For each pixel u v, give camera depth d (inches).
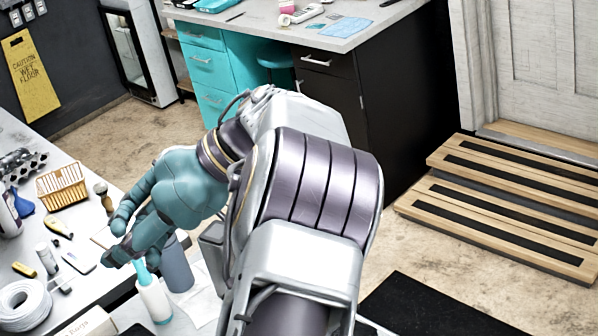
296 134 20.12
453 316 94.18
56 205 77.62
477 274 101.13
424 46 120.00
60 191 80.19
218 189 38.63
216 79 142.27
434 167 121.87
